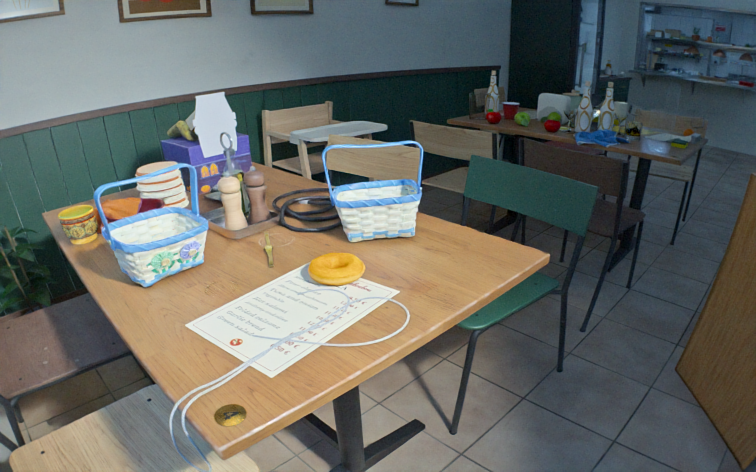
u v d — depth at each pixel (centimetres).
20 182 167.9
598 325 184.7
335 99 270.5
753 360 112.1
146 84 192.8
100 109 180.7
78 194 188.2
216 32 205.5
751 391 111.1
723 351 126.9
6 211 167.2
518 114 226.2
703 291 204.7
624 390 147.6
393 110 306.8
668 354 163.5
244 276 88.8
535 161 178.6
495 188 149.6
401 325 73.3
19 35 146.0
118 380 156.4
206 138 130.9
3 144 157.5
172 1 183.9
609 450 123.9
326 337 70.5
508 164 144.2
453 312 76.3
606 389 149.0
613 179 155.4
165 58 193.9
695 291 205.1
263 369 63.4
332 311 77.1
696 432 125.4
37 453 75.2
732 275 124.9
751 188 115.2
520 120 225.9
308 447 131.2
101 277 88.7
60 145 175.0
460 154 205.0
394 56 290.6
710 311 135.6
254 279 87.7
